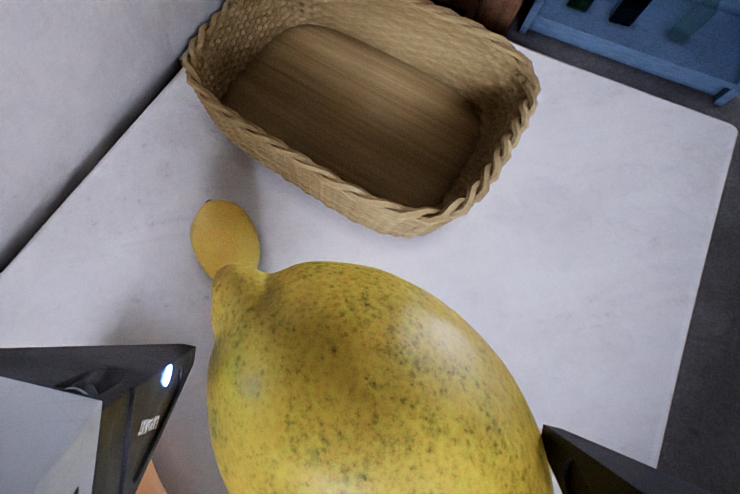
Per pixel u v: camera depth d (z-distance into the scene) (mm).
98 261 483
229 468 118
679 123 508
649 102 523
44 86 505
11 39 445
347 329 115
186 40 690
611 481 97
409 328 118
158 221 500
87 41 527
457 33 498
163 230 494
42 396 76
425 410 106
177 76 591
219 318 135
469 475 103
